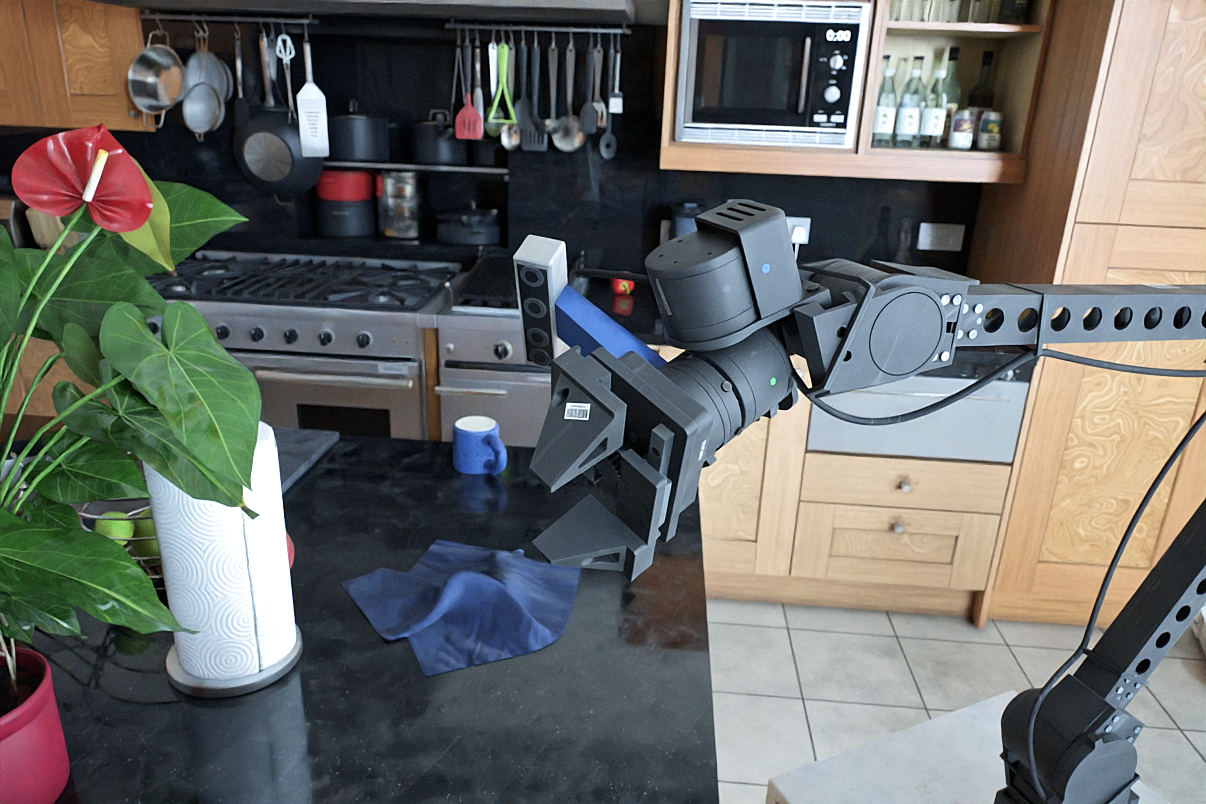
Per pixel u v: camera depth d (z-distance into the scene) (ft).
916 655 8.502
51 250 2.516
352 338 8.648
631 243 10.077
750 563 8.904
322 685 3.253
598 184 9.879
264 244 10.447
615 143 9.473
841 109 8.352
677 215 9.134
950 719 3.232
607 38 9.346
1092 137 7.265
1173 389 7.954
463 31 9.442
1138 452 8.186
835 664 8.323
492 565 4.017
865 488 8.514
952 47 8.832
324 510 4.568
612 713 3.162
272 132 9.551
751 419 1.598
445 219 10.392
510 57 9.250
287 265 9.958
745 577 9.211
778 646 8.563
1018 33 8.317
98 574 2.395
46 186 2.441
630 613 3.768
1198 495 8.255
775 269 1.509
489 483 4.944
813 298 1.550
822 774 2.948
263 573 3.141
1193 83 7.085
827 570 8.858
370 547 4.224
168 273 9.305
